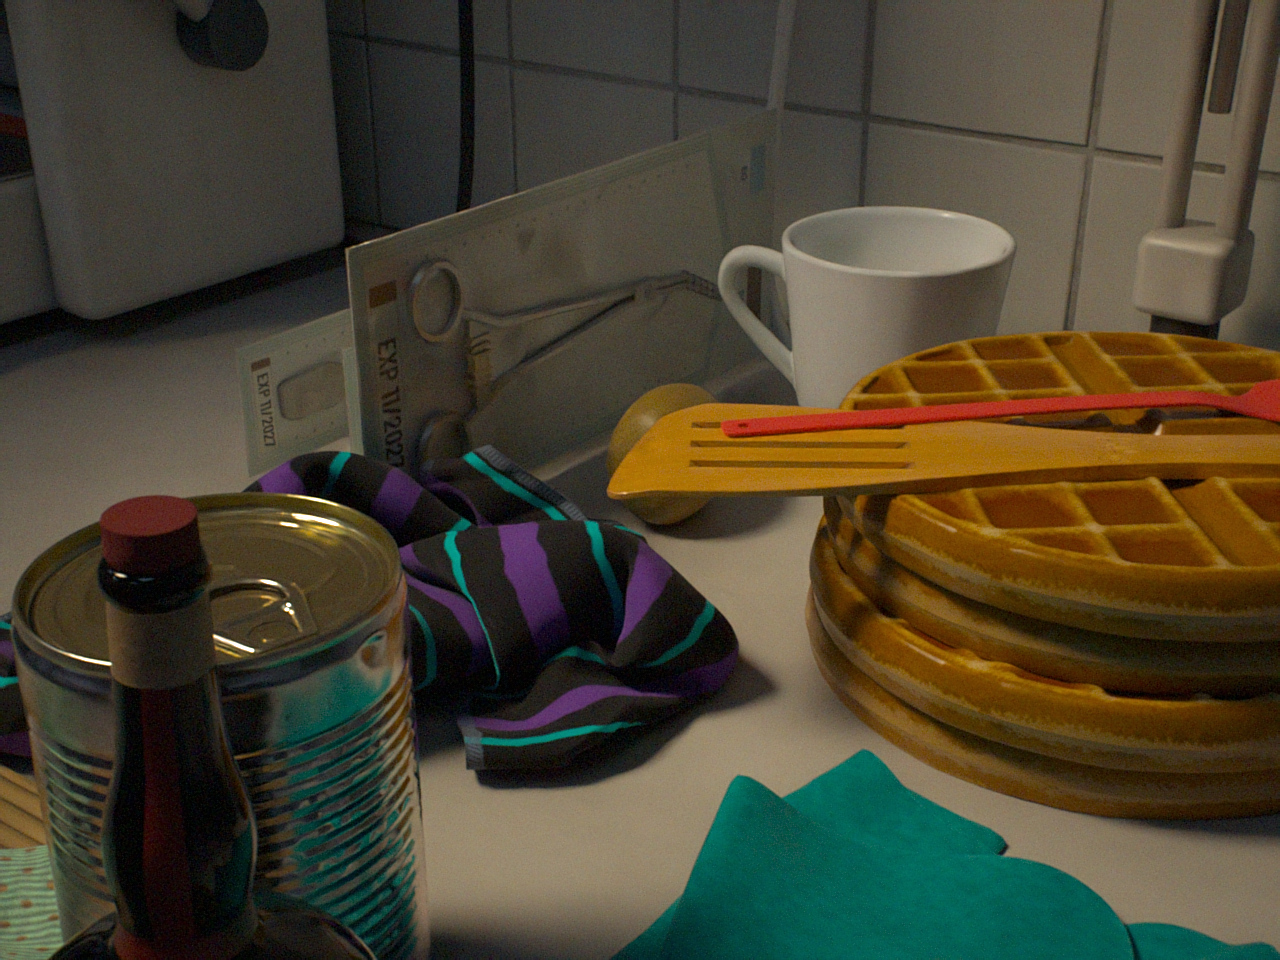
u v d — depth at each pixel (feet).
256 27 2.482
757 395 2.336
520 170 2.804
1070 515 1.443
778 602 1.807
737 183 2.264
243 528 1.169
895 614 1.533
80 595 1.084
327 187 2.764
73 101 2.361
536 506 1.792
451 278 1.853
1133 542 1.408
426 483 1.858
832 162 2.429
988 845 1.417
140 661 0.767
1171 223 2.005
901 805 1.453
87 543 1.147
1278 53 1.889
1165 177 1.992
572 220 2.007
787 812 1.396
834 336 2.017
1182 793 1.442
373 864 1.103
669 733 1.582
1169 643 1.393
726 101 2.509
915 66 2.300
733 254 2.095
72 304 2.489
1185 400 1.619
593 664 1.616
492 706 1.614
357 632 1.038
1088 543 1.395
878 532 1.498
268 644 1.017
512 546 1.616
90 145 2.399
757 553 1.909
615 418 2.180
